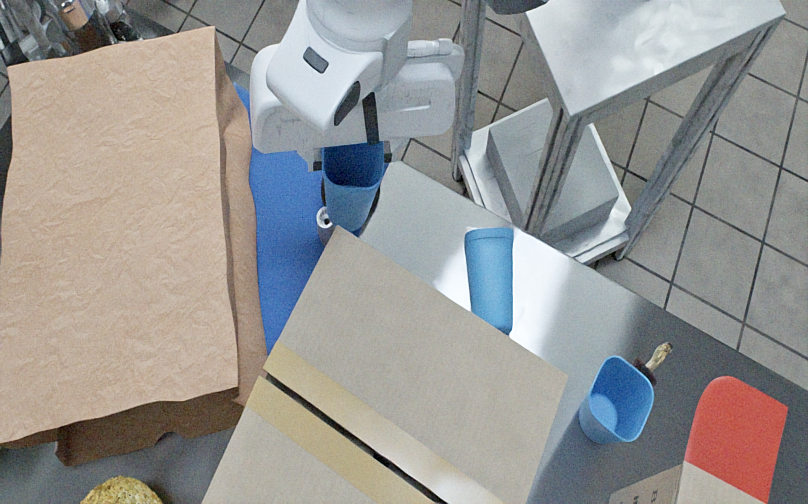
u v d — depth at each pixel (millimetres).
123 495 696
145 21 972
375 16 473
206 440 787
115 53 762
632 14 1004
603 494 758
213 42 767
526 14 1009
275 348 586
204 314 667
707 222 1805
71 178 714
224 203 732
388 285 611
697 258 1775
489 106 1931
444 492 545
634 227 1602
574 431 780
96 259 684
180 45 765
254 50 2010
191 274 676
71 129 741
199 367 647
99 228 693
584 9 1008
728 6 1004
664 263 1773
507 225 861
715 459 765
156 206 700
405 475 566
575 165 1586
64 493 772
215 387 639
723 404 784
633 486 671
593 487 761
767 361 1687
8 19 1837
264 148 599
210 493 557
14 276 679
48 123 742
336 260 619
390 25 484
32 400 641
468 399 574
